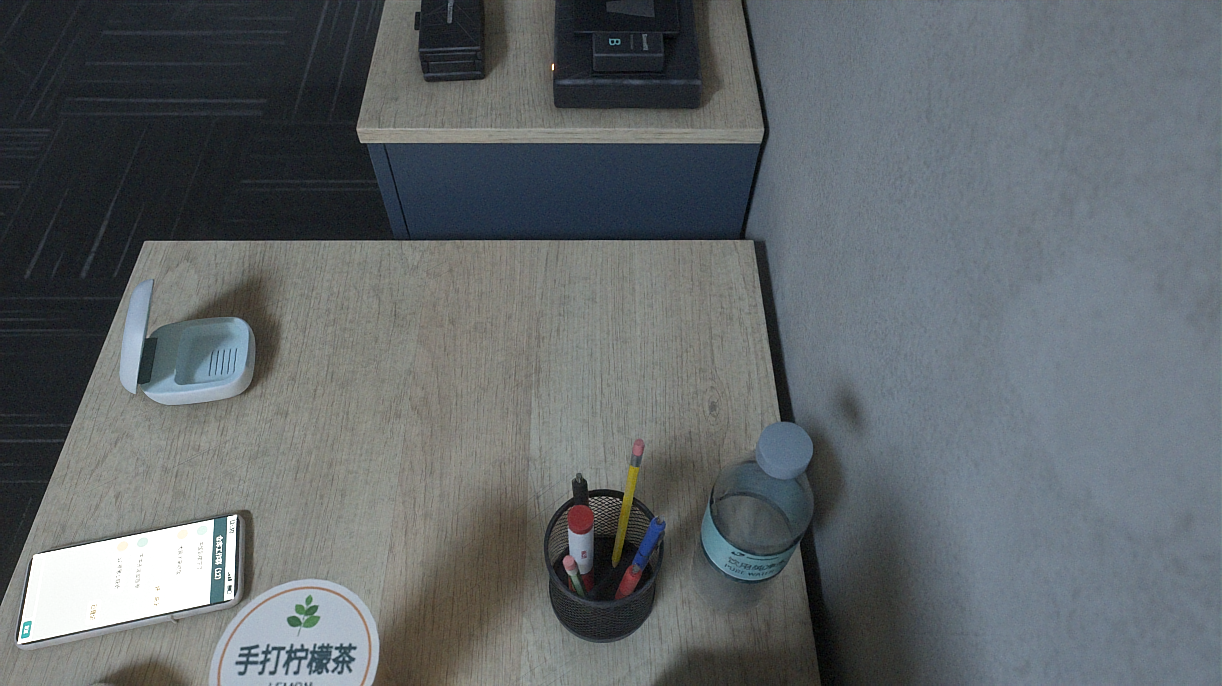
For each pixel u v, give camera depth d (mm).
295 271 812
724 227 963
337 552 653
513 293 801
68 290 1730
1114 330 298
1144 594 282
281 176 1926
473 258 825
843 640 616
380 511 673
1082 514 318
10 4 2283
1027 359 357
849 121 598
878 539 541
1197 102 257
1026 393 358
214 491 681
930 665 459
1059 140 332
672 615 630
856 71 582
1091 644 312
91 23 2241
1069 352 326
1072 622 324
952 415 431
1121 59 293
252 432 712
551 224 954
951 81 430
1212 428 251
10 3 2286
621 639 619
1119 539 295
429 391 738
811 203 700
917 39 474
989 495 391
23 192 1886
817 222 682
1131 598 289
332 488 684
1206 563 254
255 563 647
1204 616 255
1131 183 288
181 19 2257
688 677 604
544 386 742
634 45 807
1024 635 360
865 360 565
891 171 516
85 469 690
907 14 489
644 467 699
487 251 831
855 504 588
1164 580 272
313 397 733
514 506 677
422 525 667
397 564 649
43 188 1894
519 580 643
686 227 962
